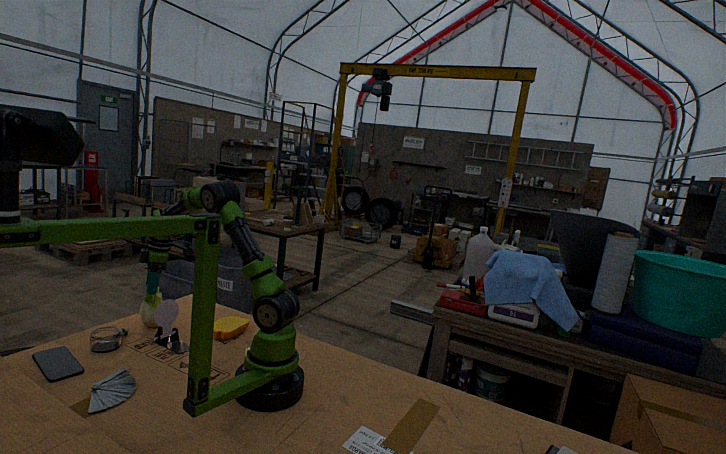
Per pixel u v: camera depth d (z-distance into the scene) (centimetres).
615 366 144.8
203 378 77.8
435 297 462.3
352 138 1418.8
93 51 675.0
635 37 1020.1
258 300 92.9
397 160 963.7
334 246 645.8
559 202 825.1
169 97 822.4
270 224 368.8
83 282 376.1
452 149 906.0
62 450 67.8
